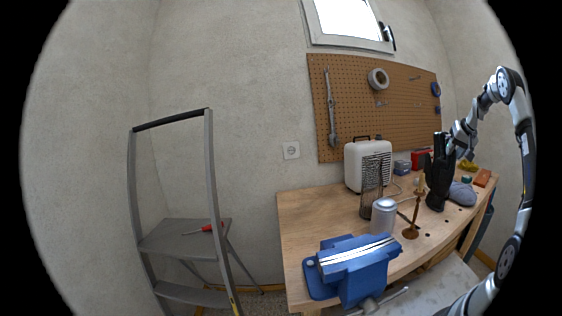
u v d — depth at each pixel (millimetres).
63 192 154
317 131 766
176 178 792
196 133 758
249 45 692
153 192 711
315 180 833
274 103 754
